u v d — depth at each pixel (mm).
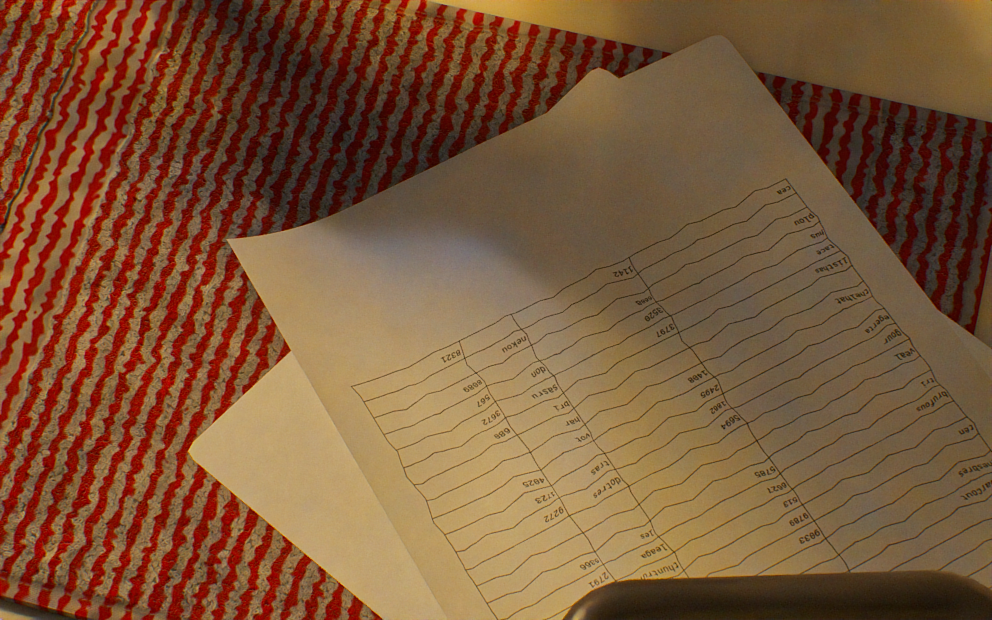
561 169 957
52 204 946
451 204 948
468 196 950
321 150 960
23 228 940
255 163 957
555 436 902
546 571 876
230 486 890
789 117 972
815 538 884
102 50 980
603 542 882
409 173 956
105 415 903
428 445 898
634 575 876
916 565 880
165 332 920
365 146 962
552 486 892
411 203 948
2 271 931
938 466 899
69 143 959
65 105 968
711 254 940
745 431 904
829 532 886
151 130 963
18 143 959
